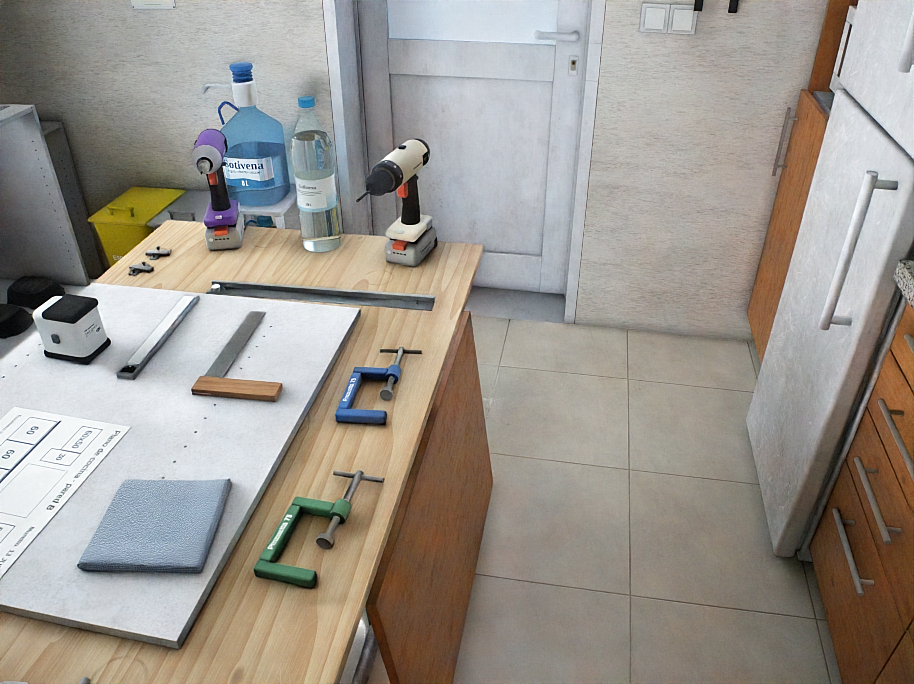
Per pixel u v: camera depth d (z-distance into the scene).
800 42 2.115
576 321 2.793
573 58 2.449
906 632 1.210
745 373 2.540
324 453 1.043
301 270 1.495
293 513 0.926
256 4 2.336
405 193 1.441
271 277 1.471
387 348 1.262
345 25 2.416
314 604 0.832
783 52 2.139
